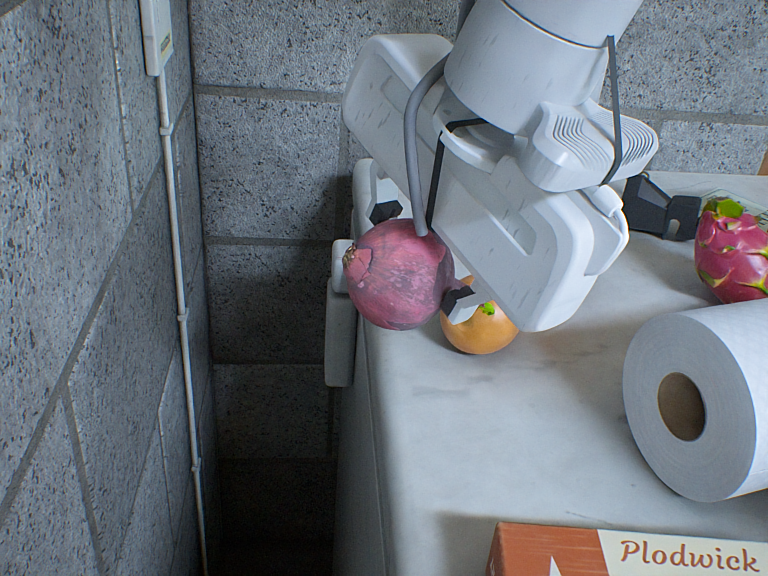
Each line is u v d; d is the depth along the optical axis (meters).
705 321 0.463
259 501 1.411
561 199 0.378
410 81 0.413
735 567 0.402
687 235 0.817
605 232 0.370
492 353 0.626
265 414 1.294
